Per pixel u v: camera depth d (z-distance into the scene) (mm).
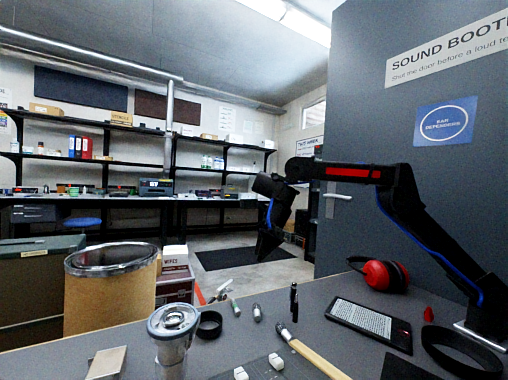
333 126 1032
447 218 662
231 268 2434
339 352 385
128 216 3326
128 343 378
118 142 3208
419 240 472
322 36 2257
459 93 648
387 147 819
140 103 3270
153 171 3461
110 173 3181
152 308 1100
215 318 451
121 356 318
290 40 2449
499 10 584
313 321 469
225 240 3570
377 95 858
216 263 2546
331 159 1036
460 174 640
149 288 1052
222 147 4007
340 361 365
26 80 2697
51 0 2072
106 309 894
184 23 2277
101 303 886
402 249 764
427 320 494
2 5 2171
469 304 464
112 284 900
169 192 2992
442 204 673
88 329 879
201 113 3782
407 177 438
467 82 634
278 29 2286
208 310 452
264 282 2136
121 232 3292
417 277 723
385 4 843
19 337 1128
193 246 3153
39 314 1166
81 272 863
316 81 3371
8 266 1090
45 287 1173
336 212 1002
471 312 457
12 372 312
